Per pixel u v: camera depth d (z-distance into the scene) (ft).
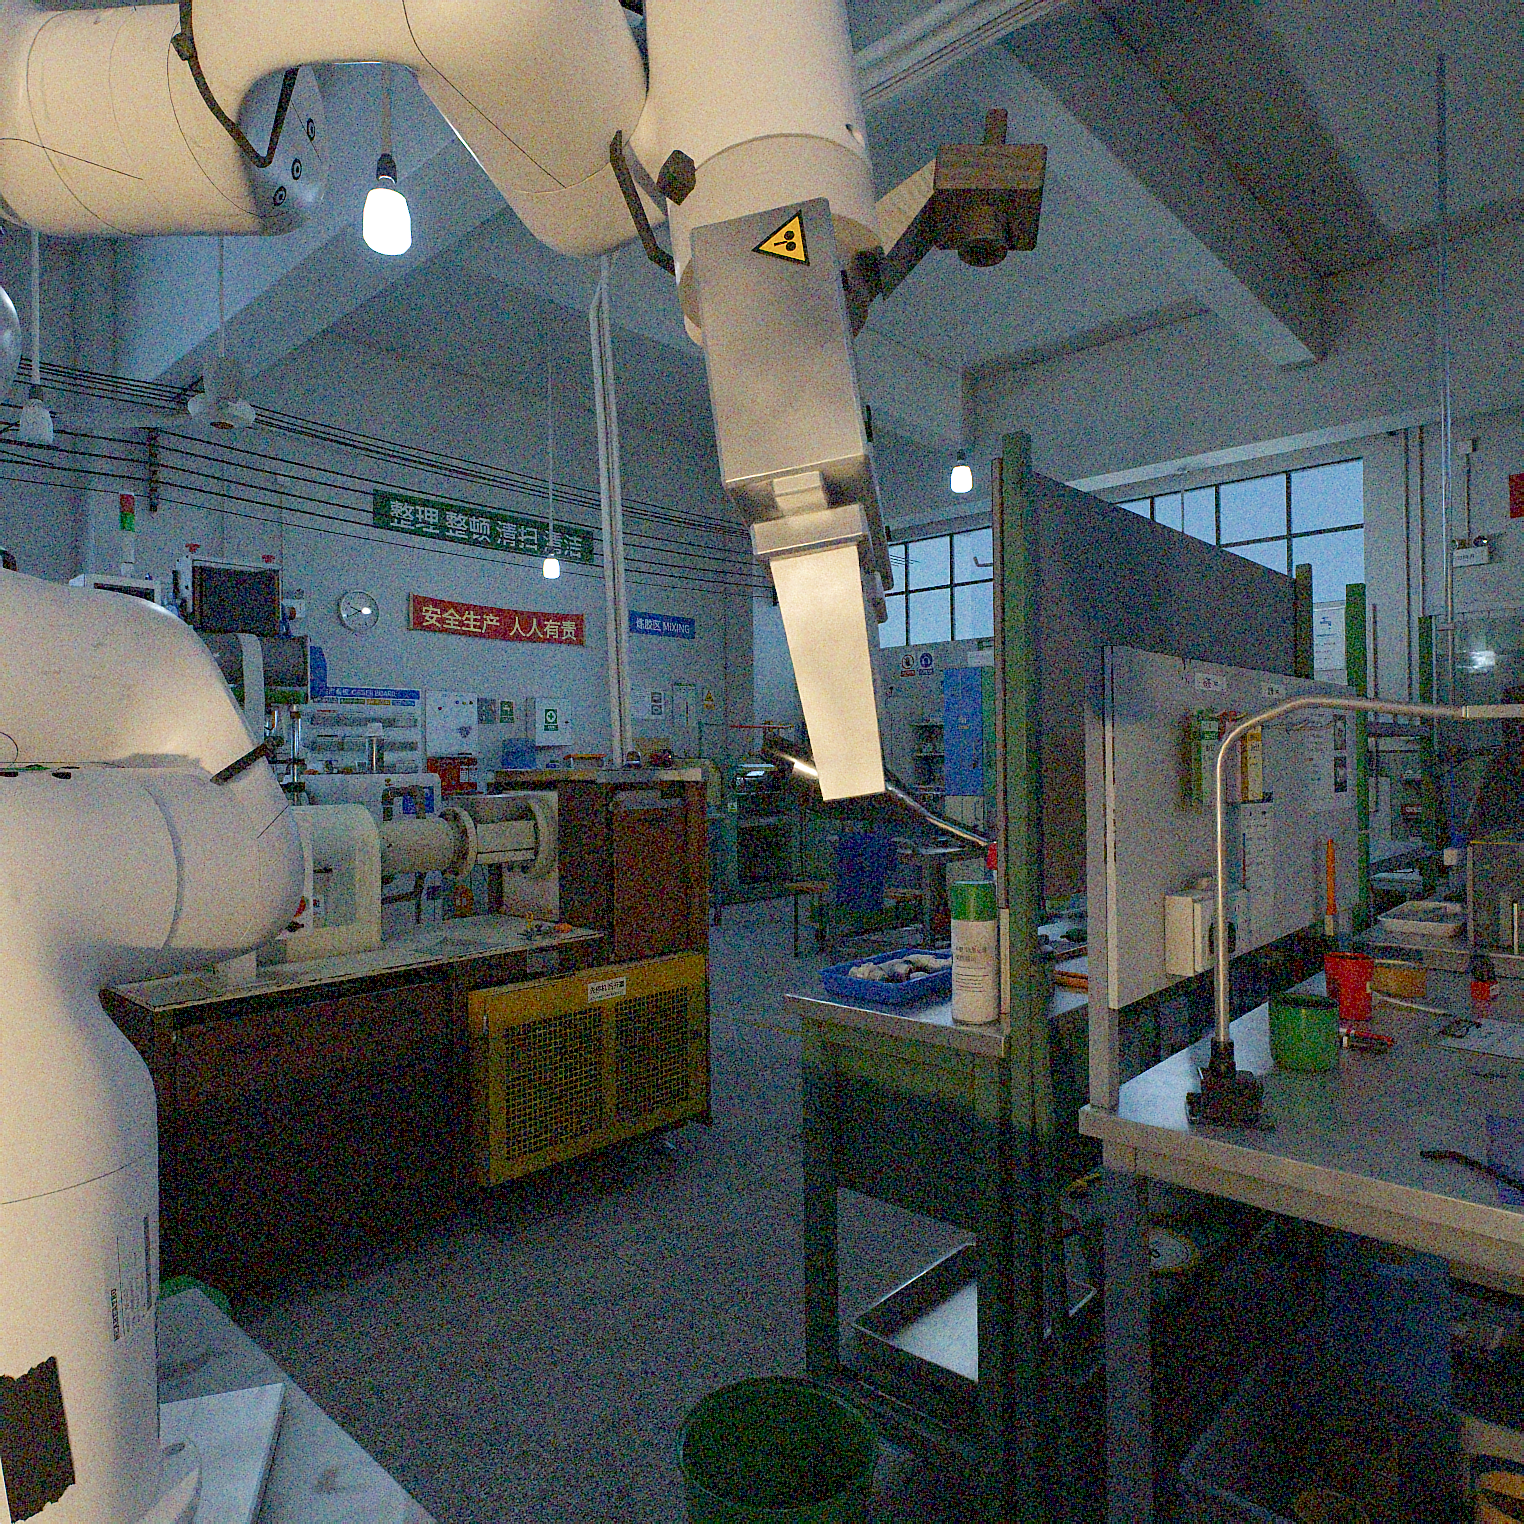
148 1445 1.384
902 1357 5.297
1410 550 24.642
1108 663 3.957
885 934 12.414
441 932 9.539
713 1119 11.021
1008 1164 4.679
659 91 1.184
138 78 1.301
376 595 24.518
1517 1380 5.316
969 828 1.067
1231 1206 7.258
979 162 1.106
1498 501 23.458
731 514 32.982
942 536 34.032
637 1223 8.557
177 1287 6.502
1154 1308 5.930
